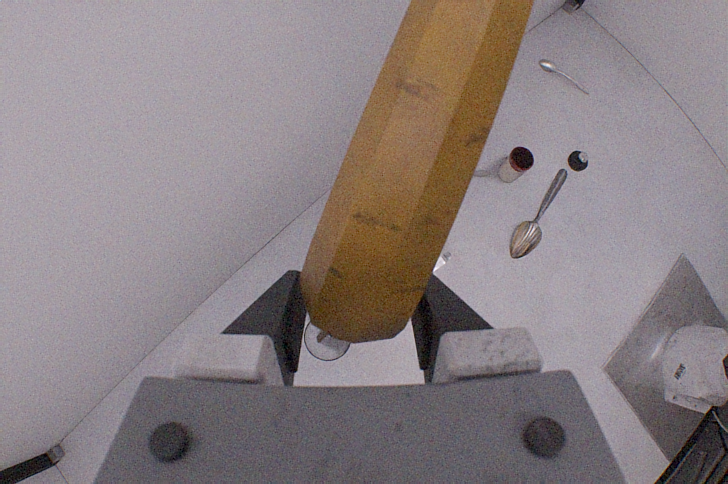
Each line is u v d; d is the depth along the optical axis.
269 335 0.077
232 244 0.507
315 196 0.606
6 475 0.410
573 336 0.569
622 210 0.603
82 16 0.126
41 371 0.329
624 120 0.635
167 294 0.466
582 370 0.557
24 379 0.307
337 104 0.402
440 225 0.071
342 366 0.577
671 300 0.559
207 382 0.054
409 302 0.083
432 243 0.073
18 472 0.439
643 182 0.611
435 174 0.062
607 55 0.664
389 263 0.073
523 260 0.595
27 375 0.308
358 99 0.428
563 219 0.604
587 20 0.682
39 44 0.118
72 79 0.149
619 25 0.635
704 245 0.582
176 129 0.248
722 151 0.594
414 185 0.063
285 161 0.426
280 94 0.310
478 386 0.052
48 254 0.227
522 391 0.050
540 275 0.590
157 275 0.402
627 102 0.642
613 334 0.565
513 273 0.592
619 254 0.589
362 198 0.068
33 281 0.230
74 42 0.134
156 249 0.357
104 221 0.258
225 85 0.250
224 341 0.069
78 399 0.482
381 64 0.393
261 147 0.361
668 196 0.604
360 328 0.084
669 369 0.520
